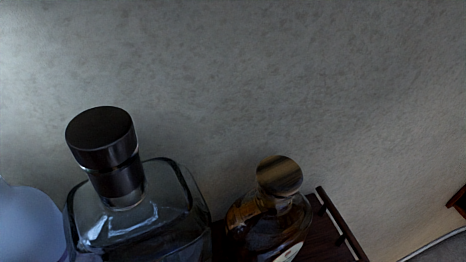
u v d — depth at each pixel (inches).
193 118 11.39
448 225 55.65
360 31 11.06
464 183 34.93
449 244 65.71
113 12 7.75
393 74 13.57
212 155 13.37
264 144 14.08
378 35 11.50
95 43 8.17
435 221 45.34
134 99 9.91
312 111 13.51
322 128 14.72
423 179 26.13
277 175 10.43
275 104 12.36
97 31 7.95
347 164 18.35
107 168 6.71
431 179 27.26
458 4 11.68
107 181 7.15
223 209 17.19
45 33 7.43
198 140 12.36
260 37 9.82
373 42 11.69
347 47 11.42
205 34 9.10
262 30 9.66
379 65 12.79
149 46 8.78
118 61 8.79
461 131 21.91
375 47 11.92
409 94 15.24
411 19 11.43
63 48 7.92
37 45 7.56
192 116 11.30
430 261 62.66
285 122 13.43
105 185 7.26
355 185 21.08
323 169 17.77
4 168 9.95
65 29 7.58
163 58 9.20
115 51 8.54
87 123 6.78
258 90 11.48
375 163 19.65
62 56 8.07
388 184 23.33
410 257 62.41
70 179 11.50
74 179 11.57
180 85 10.12
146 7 7.96
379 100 14.66
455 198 37.16
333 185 19.82
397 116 16.36
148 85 9.71
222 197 16.22
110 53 8.53
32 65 7.89
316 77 12.03
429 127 18.93
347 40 11.17
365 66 12.54
